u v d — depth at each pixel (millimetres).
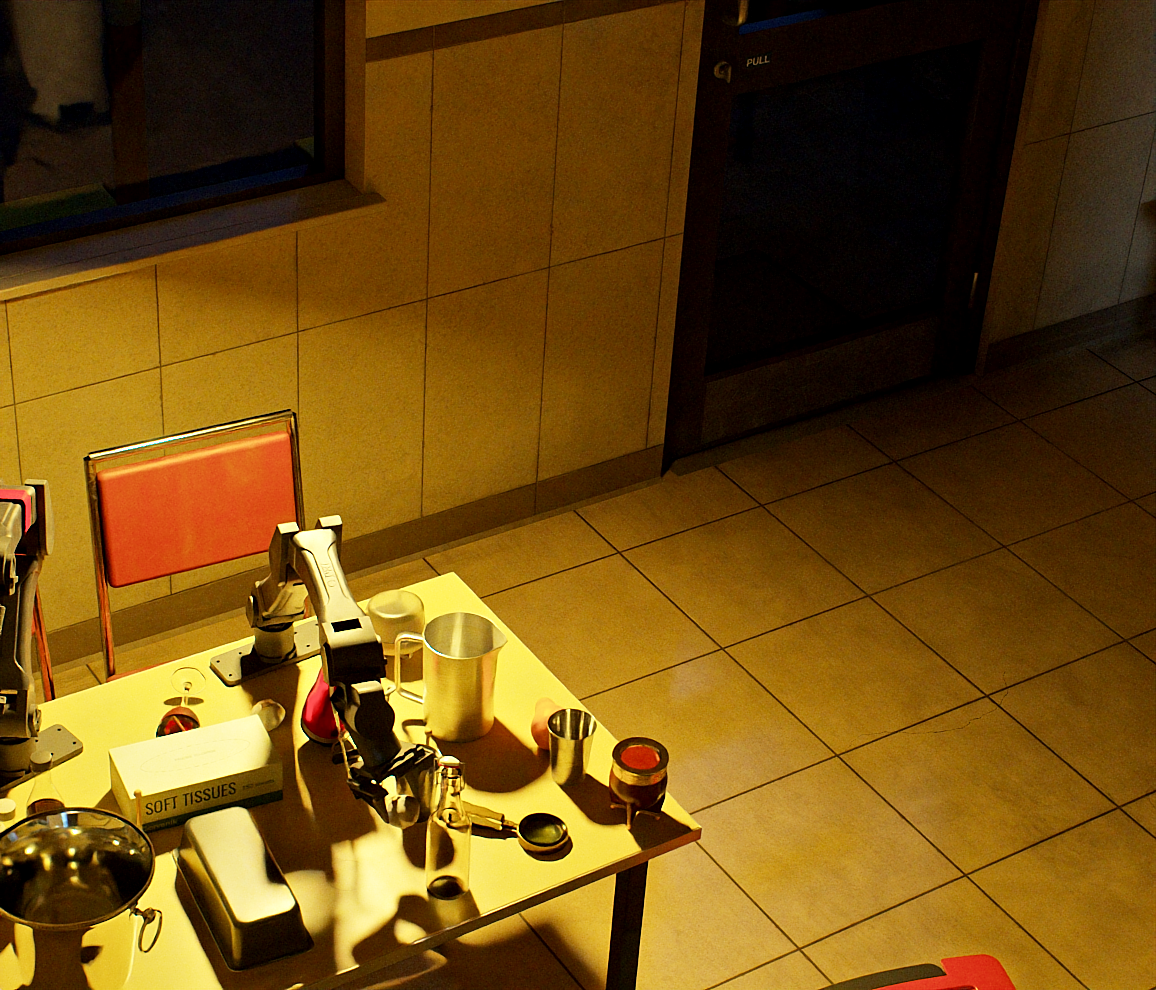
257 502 4144
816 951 4345
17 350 4444
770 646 5093
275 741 3585
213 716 3625
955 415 5917
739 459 5693
